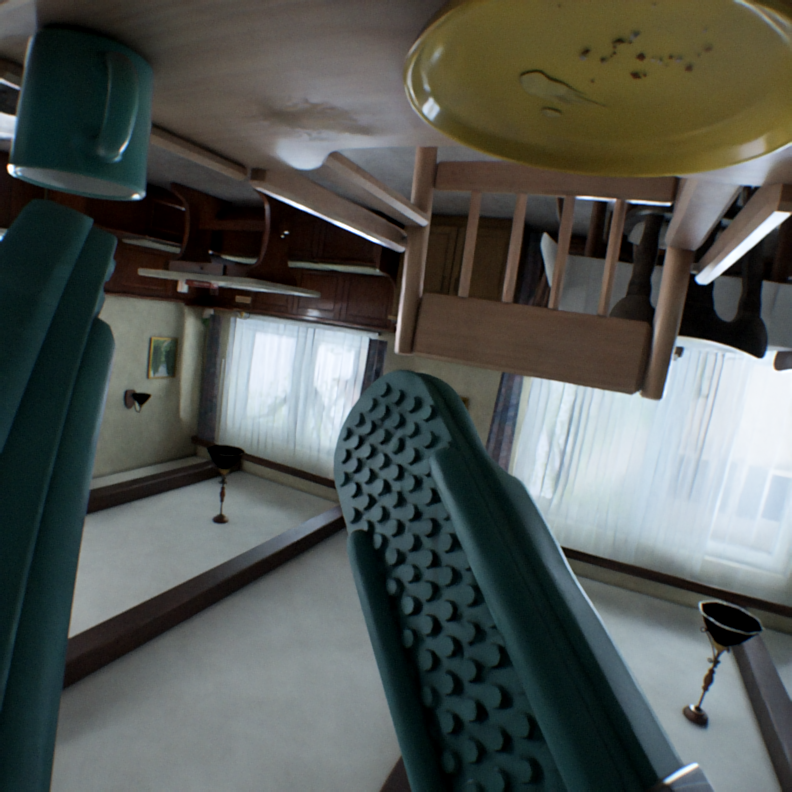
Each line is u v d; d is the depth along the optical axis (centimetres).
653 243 136.0
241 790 173.2
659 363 56.3
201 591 279.3
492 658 5.8
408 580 7.3
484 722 5.7
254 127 32.2
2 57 24.1
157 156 306.4
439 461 7.3
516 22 15.9
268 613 291.6
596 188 56.8
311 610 302.1
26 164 20.9
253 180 42.6
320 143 34.0
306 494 500.5
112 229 361.9
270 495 482.7
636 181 54.8
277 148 36.2
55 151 20.9
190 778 174.3
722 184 32.4
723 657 298.3
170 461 533.0
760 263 128.9
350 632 285.5
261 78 24.6
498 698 5.6
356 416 9.7
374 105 26.5
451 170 64.1
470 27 16.5
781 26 13.1
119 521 375.0
